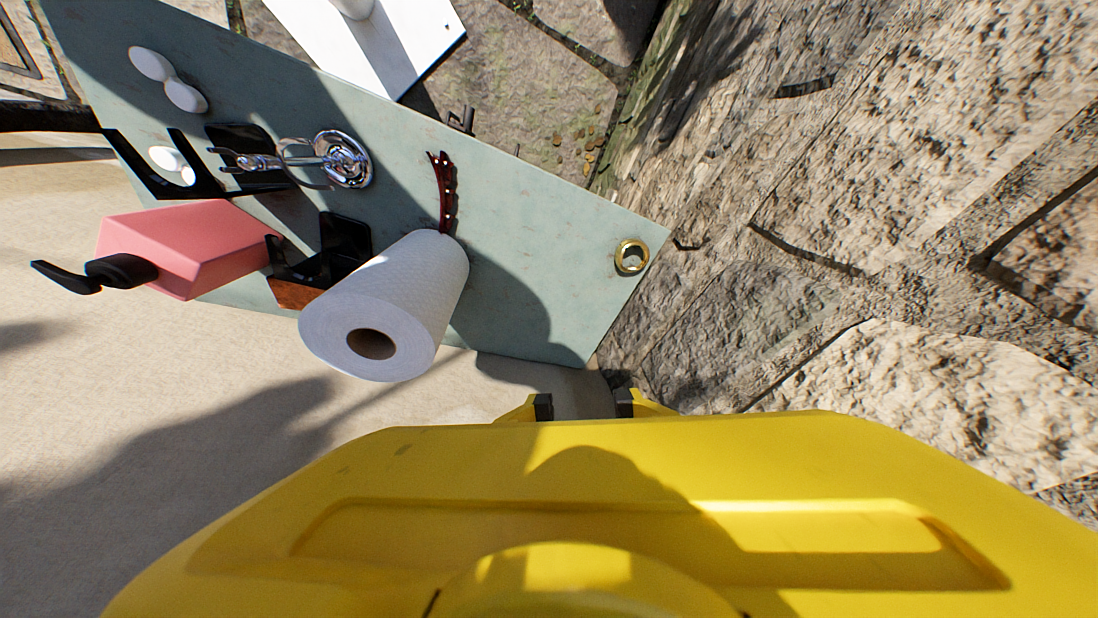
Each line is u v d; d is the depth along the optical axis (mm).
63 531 198
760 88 406
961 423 178
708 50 555
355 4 699
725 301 387
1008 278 172
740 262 382
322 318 209
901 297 223
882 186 245
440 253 331
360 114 289
